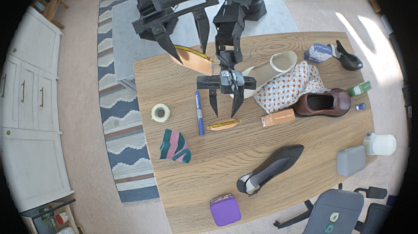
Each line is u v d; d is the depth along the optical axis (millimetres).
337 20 1434
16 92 765
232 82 364
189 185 562
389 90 1361
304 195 555
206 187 561
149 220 1261
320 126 578
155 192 1280
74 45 1409
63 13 1462
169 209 554
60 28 1439
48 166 1023
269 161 528
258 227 1252
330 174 560
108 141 1316
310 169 564
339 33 617
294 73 518
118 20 814
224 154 571
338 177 558
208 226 548
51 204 1123
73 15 1451
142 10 666
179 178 564
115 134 1321
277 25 807
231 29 393
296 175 562
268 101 571
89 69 1380
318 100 559
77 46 1407
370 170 1278
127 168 1296
